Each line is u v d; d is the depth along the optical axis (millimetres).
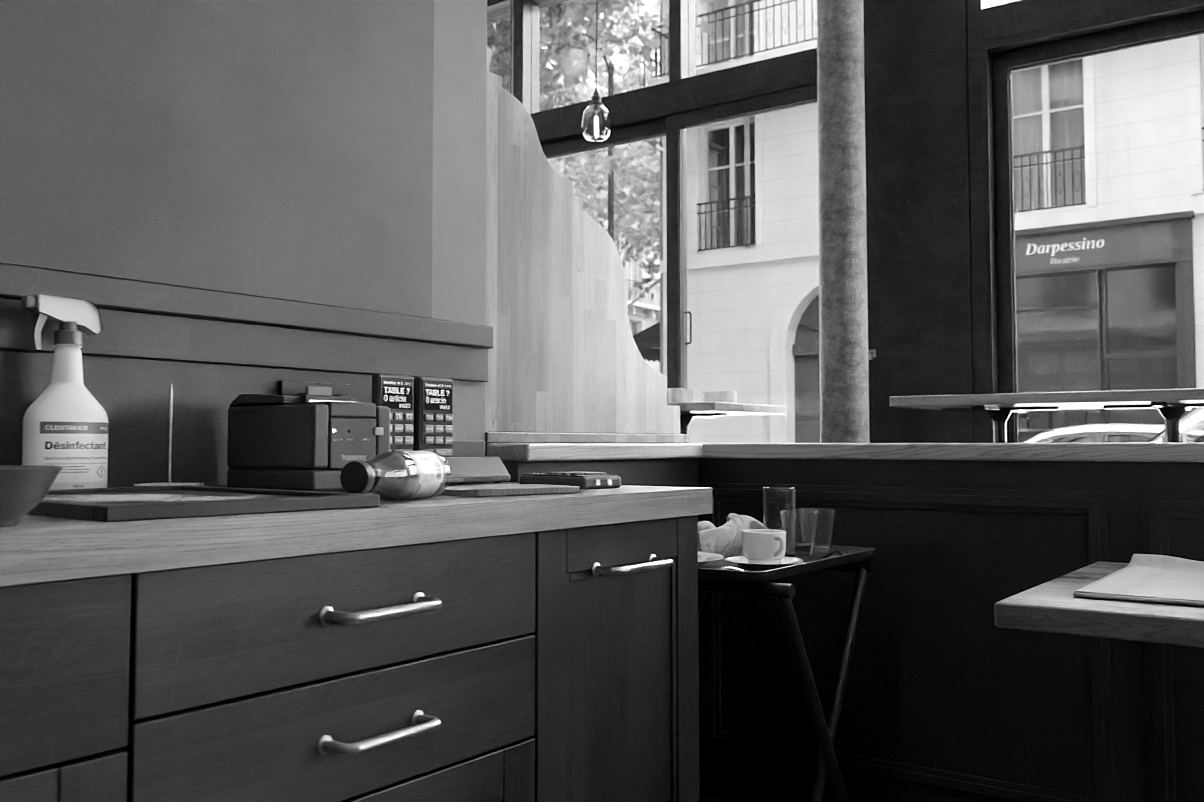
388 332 1912
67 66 1484
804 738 2447
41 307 1372
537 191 2317
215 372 1657
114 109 1537
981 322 4335
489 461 1889
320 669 1101
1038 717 2155
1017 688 2181
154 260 1581
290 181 1781
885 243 4573
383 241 1943
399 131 1983
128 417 1541
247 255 1710
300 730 1078
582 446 2221
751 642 2535
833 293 4224
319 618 1099
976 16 4394
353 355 1864
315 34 1832
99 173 1517
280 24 1774
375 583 1163
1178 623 1367
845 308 4205
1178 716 2011
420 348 1993
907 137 4534
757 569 1980
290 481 1460
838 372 4201
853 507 2400
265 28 1750
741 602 2554
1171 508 2019
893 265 4548
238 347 1678
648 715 1591
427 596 1225
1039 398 3433
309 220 1811
